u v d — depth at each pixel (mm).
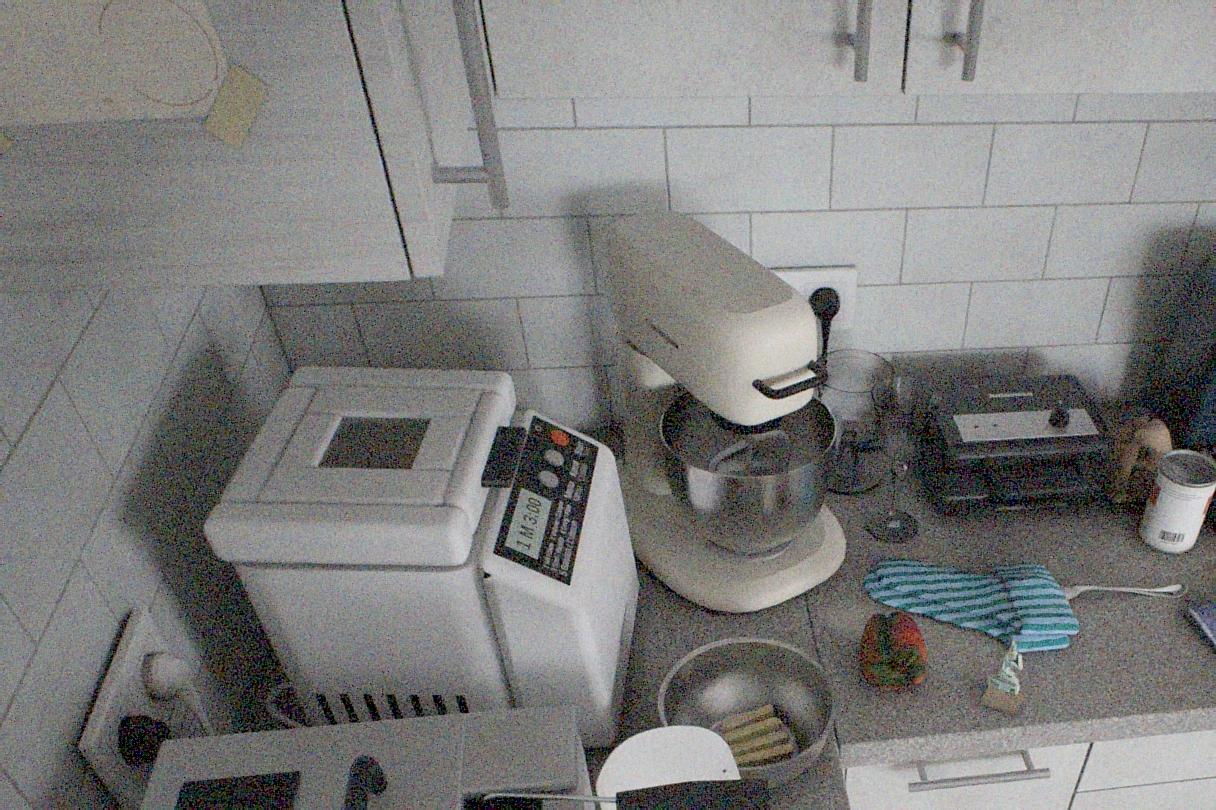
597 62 881
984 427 1358
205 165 606
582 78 888
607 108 1207
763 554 1282
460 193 1247
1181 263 1471
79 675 818
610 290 1200
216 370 1132
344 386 1020
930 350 1505
